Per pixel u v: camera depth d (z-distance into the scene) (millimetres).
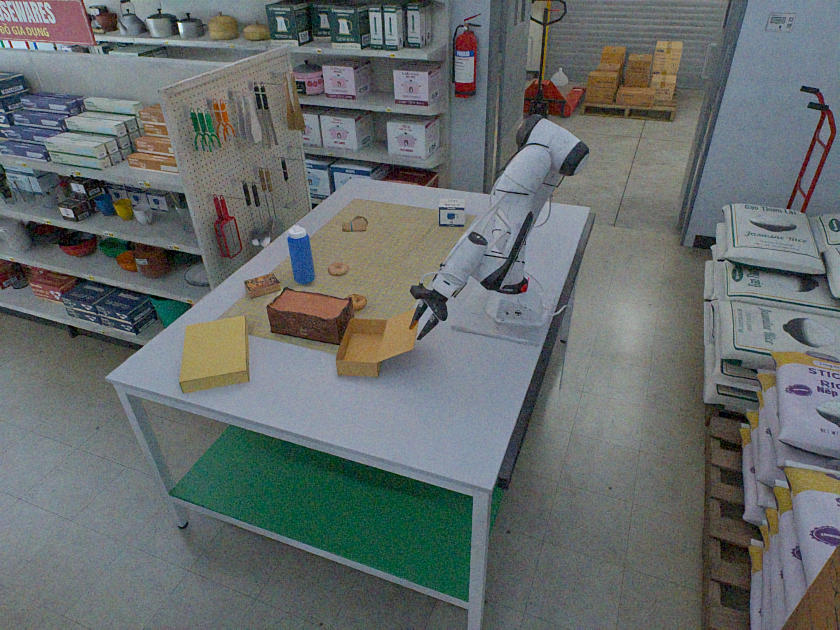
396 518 2102
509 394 1777
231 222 2621
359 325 2031
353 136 4270
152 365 1939
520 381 1824
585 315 3500
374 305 2194
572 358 3174
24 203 3102
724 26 3971
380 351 1857
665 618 2014
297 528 2079
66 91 2936
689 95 7332
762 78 3448
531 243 2562
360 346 1987
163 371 1912
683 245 4169
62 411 2942
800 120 3490
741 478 2489
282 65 2846
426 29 3859
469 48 3839
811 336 2455
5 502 2492
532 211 1823
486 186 4501
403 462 1571
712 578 1999
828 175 3590
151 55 4707
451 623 2020
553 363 3144
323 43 4079
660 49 6804
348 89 4125
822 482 1682
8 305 3513
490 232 2658
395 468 1605
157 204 2948
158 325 3275
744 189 3815
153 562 2241
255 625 2033
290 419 1715
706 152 3770
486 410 1724
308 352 1973
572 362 3146
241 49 4591
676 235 4298
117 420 2879
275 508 2151
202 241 2557
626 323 3422
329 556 2023
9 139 2852
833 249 2836
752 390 2486
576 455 2617
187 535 2335
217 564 2227
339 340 1995
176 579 2182
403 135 4114
